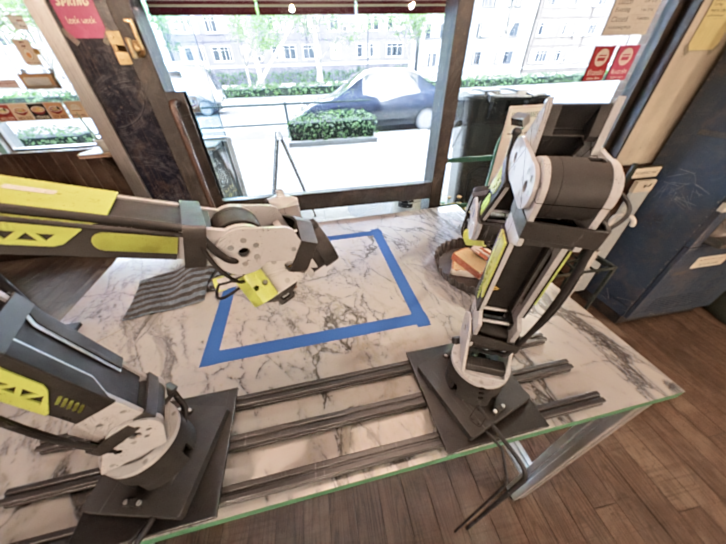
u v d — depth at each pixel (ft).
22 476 1.391
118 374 1.040
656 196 4.567
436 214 3.693
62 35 2.537
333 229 3.427
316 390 1.666
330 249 1.085
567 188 0.741
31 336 0.808
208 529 3.211
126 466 1.114
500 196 1.174
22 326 0.799
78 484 1.303
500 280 1.230
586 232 0.784
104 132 3.026
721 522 3.151
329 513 3.312
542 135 0.843
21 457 1.460
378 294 2.423
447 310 2.242
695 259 4.451
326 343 2.005
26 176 6.875
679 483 3.463
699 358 4.854
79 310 2.362
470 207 1.771
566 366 1.732
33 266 7.796
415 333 2.058
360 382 1.724
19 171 6.786
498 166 3.521
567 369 1.734
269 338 2.057
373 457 1.356
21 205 0.555
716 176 3.861
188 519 1.174
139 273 2.778
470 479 3.526
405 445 1.402
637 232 4.905
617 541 3.045
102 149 6.407
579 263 0.865
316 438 1.492
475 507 3.304
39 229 0.605
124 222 0.653
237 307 2.338
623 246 5.162
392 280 2.577
